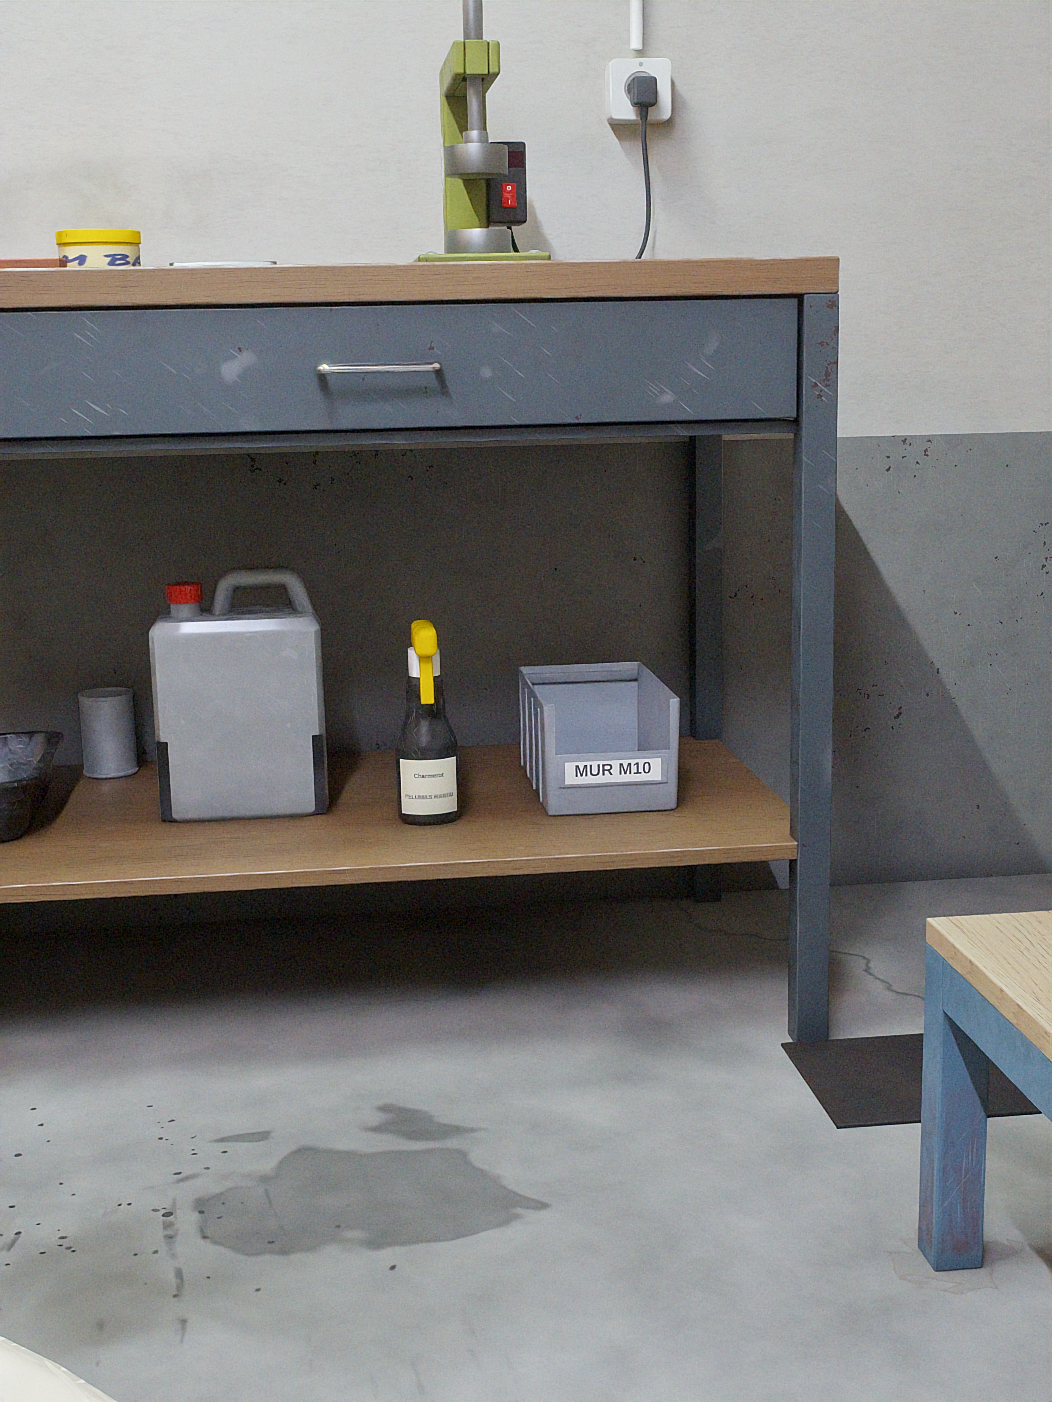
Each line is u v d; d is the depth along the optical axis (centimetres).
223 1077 176.8
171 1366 126.4
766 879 233.4
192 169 206.8
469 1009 193.6
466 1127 164.3
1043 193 219.6
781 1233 143.5
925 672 230.3
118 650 217.0
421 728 184.8
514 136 210.5
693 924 220.4
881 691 230.1
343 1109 168.7
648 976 202.5
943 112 216.1
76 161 205.1
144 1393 123.2
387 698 222.3
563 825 185.6
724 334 166.5
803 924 178.8
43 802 199.7
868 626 228.1
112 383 160.6
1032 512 227.7
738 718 228.5
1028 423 225.3
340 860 174.5
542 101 210.1
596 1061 178.8
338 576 218.5
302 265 160.0
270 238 209.4
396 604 220.0
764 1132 161.9
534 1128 163.7
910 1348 126.8
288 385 162.5
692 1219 146.1
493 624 222.0
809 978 180.1
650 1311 132.3
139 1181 154.9
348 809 193.9
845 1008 191.6
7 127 203.4
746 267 164.9
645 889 231.6
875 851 234.5
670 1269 138.3
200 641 185.8
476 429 166.8
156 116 205.2
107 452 212.1
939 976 132.7
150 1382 124.5
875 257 218.7
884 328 220.6
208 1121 166.7
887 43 213.7
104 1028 190.3
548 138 211.0
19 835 184.4
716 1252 140.7
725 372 167.2
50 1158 159.7
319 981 203.2
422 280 161.5
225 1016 193.0
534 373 165.0
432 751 184.8
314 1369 125.7
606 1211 147.8
